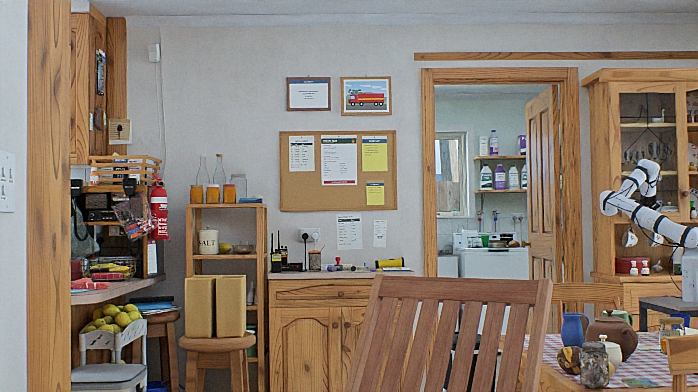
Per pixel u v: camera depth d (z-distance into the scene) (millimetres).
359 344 1867
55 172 1984
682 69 4035
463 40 4376
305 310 3958
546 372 1978
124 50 4312
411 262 4321
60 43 2030
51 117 1959
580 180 4342
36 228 1850
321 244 4313
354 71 4355
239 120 4330
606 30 4397
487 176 6944
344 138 4328
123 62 4309
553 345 2383
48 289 1923
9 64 1417
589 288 2891
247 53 4346
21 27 1474
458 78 4352
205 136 4322
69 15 2107
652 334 2573
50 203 1945
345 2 4100
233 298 3084
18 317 1444
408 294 1875
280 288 3960
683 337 1574
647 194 3736
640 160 3670
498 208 7076
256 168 4322
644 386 1755
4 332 1380
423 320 1815
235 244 4303
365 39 4364
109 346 3347
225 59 4342
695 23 4407
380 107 4334
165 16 4295
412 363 1766
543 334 1658
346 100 4331
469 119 7102
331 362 3951
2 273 1376
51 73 1962
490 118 7107
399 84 4358
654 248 4320
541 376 2026
